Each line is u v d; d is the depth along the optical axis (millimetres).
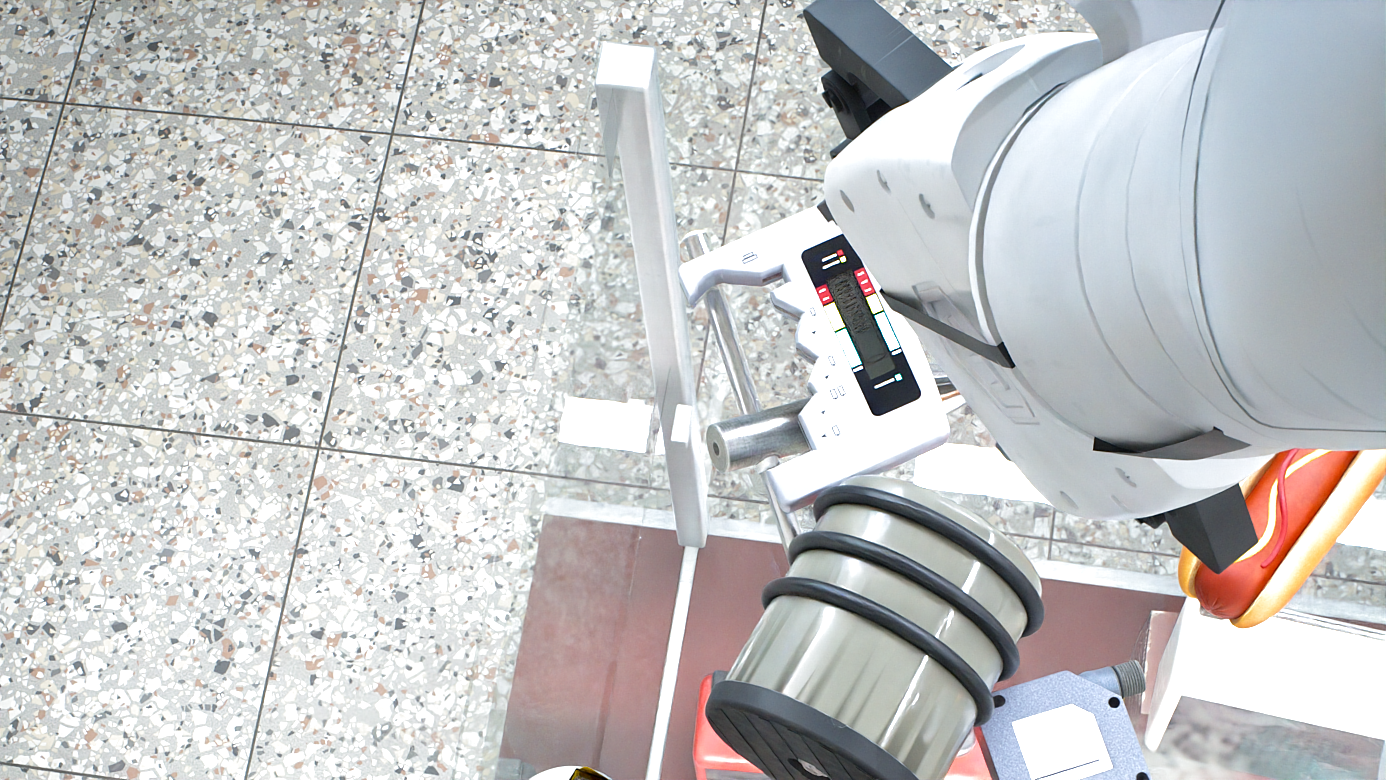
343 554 1870
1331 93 234
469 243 1948
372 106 1989
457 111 1986
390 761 1820
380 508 1881
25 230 1963
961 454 1883
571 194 1959
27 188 1975
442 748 1822
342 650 1847
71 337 1933
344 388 1912
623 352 1916
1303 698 985
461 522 1876
